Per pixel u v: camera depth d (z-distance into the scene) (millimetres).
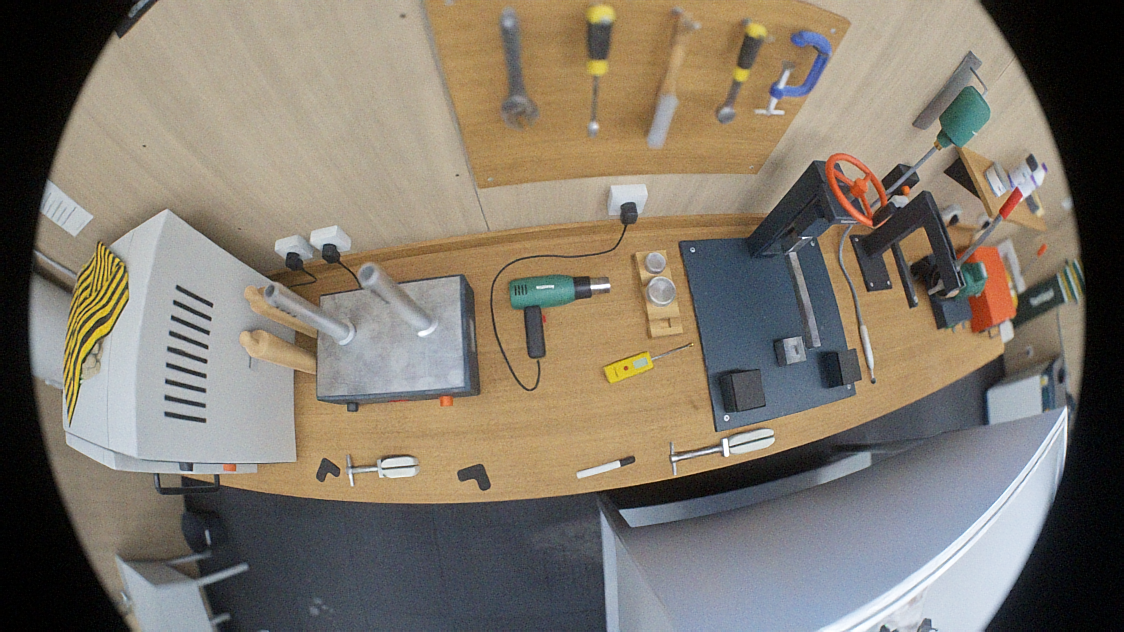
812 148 698
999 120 387
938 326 930
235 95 380
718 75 501
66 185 243
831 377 871
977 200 819
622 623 805
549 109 569
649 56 470
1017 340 1507
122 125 271
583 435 878
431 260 1001
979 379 1737
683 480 1672
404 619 1452
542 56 462
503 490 842
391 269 995
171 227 454
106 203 394
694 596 467
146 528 1012
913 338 933
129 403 333
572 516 1633
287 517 1580
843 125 607
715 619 378
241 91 380
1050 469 300
